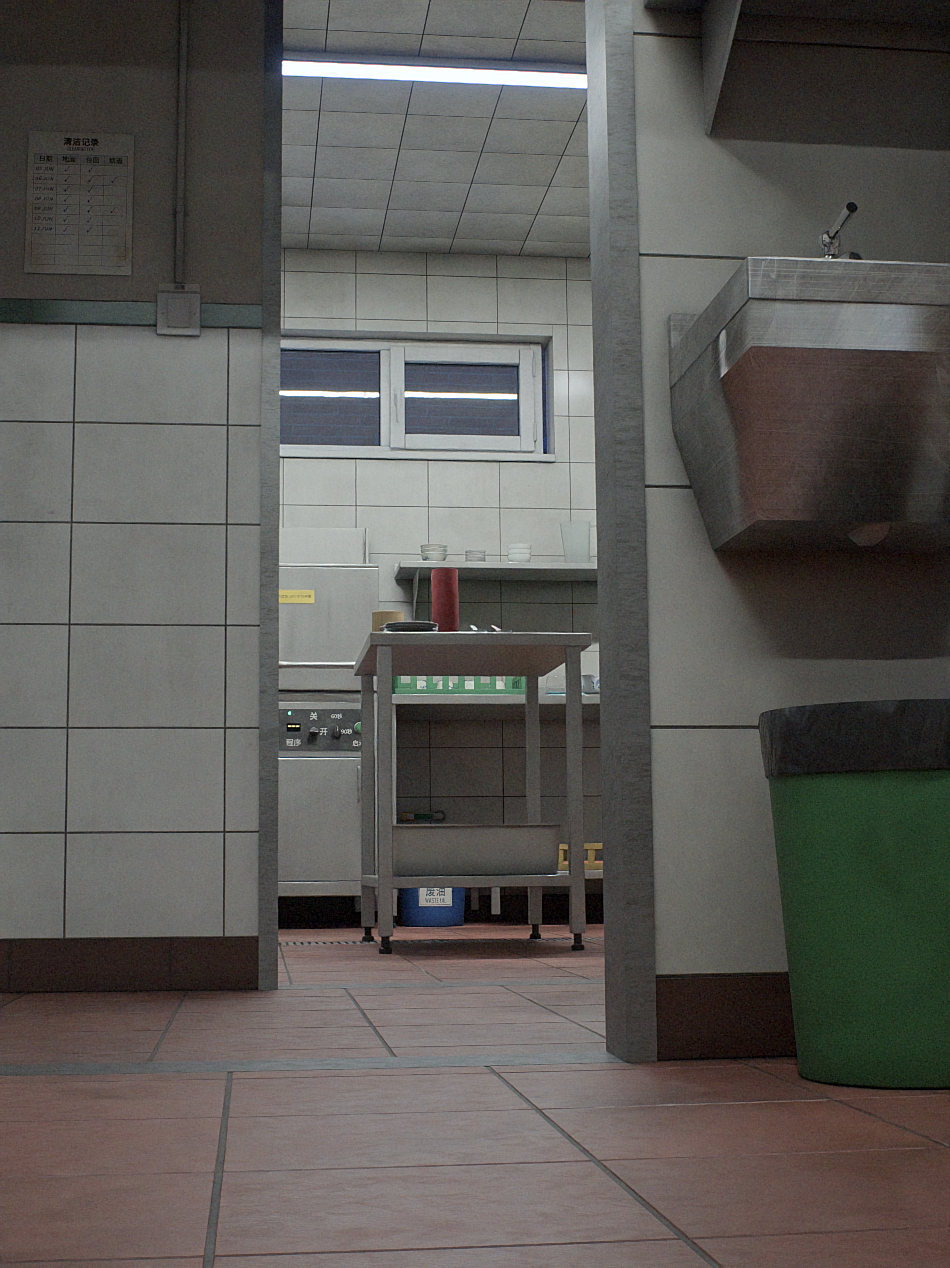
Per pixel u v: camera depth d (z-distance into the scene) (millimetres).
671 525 2173
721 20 2165
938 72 2299
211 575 3416
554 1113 1665
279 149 3541
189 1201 1243
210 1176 1343
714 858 2126
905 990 1796
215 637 3401
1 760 3321
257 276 3504
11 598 3362
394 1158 1420
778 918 2126
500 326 7410
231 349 3478
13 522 3383
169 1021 2683
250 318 3492
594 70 2313
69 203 3472
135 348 3455
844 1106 1682
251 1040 2377
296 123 6088
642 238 2217
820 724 1847
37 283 3447
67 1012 2840
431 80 5633
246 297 3496
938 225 2270
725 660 2159
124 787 3343
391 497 7256
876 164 2271
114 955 3300
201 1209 1214
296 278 7326
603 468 2242
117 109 3513
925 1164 1357
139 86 3525
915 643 2193
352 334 7386
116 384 3441
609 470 2204
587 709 6751
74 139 3490
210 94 3541
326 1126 1597
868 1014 1810
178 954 3315
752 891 2126
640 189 2225
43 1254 1073
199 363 3467
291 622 6417
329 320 7321
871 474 1953
